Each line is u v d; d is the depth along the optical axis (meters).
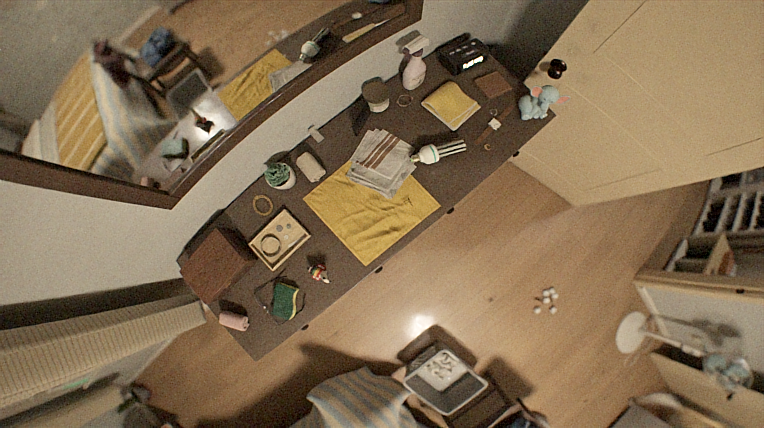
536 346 1.539
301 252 0.799
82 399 0.642
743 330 0.648
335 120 0.842
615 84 0.661
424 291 1.586
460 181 0.819
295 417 1.490
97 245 0.434
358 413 1.052
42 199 0.235
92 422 0.849
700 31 0.286
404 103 0.847
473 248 1.610
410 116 0.842
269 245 0.797
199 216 0.739
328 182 0.820
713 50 0.293
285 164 0.759
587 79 0.729
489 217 1.629
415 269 1.599
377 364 1.538
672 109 0.558
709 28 0.257
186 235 0.758
